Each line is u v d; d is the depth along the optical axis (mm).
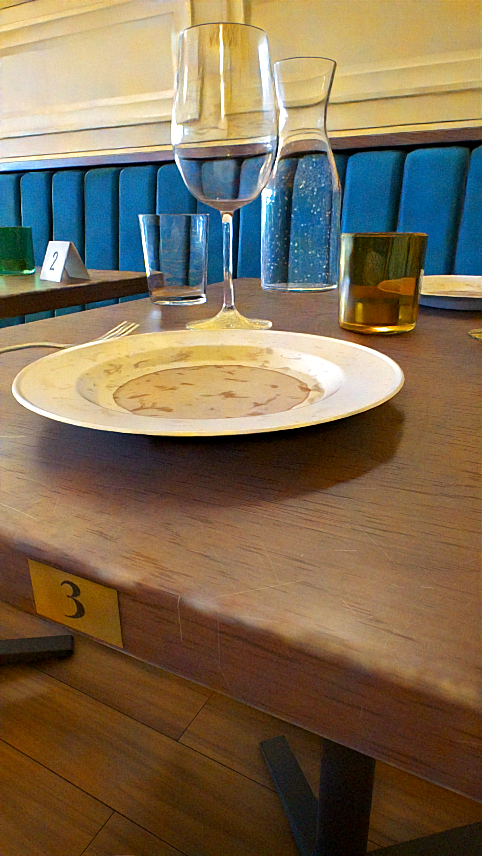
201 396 281
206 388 294
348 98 1217
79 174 1527
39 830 802
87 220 1533
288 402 269
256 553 160
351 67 1205
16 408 282
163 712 991
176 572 151
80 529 173
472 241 1084
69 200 1551
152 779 873
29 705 1007
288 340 347
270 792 851
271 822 809
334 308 573
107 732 953
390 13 1140
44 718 981
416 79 1147
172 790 856
